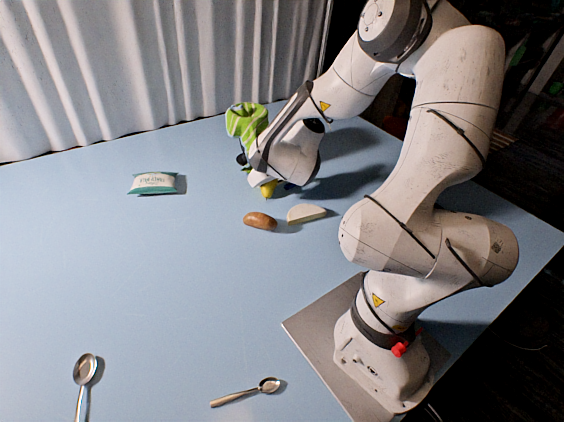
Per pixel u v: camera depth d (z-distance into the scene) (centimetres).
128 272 79.0
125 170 109.3
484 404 128.8
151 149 120.1
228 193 104.5
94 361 62.4
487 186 244.2
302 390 62.1
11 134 102.8
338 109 62.5
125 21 103.2
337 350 66.6
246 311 73.7
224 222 94.5
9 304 70.5
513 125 330.7
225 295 76.4
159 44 113.6
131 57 110.7
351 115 63.9
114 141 122.2
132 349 65.4
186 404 58.8
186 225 92.4
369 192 110.7
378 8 42.8
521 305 145.2
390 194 43.2
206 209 98.0
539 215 222.7
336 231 95.3
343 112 63.0
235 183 108.7
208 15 117.0
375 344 58.0
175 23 112.8
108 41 104.5
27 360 62.3
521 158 280.6
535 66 386.0
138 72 114.5
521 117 347.8
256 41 134.8
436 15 42.1
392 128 234.9
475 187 118.0
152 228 90.5
